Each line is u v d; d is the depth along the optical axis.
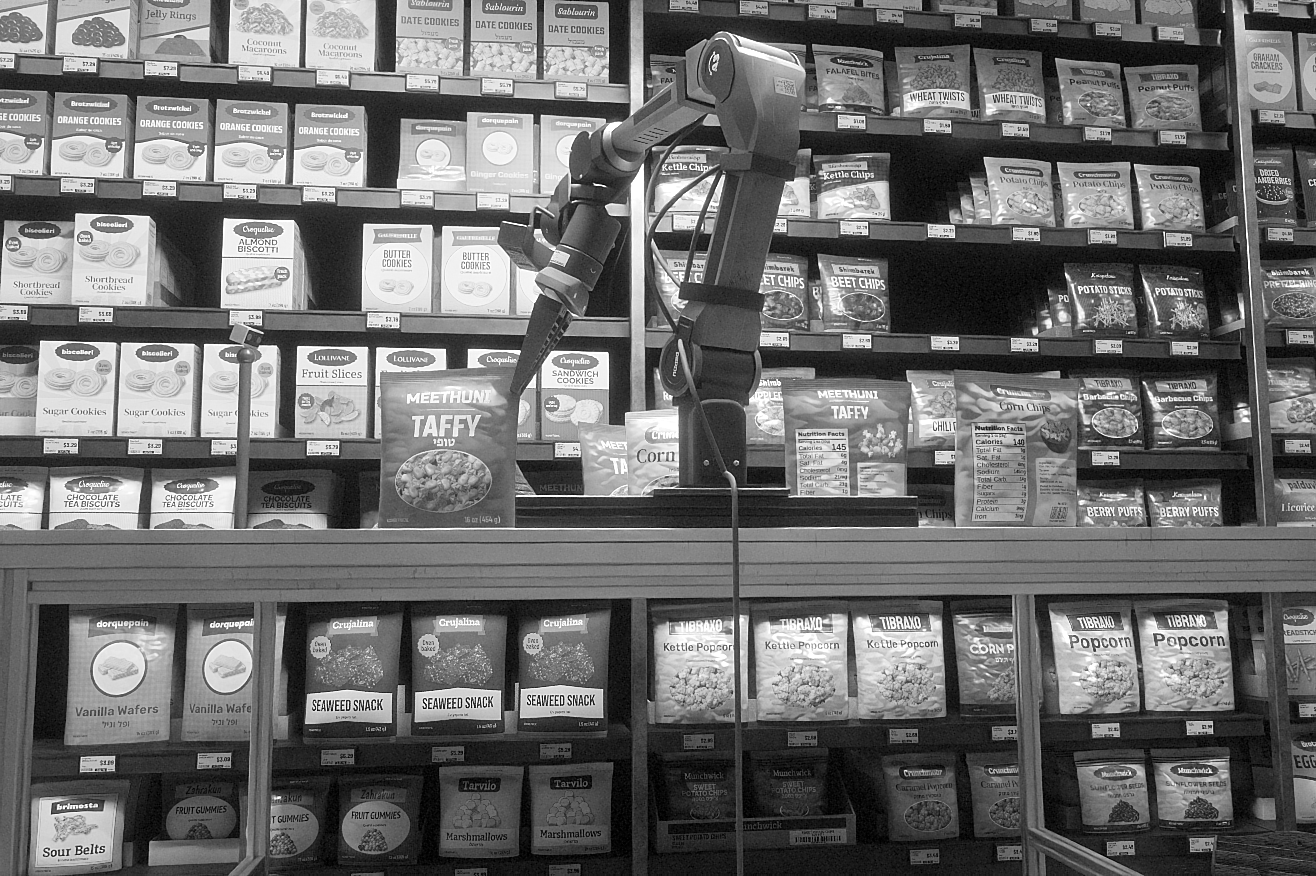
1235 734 2.440
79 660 2.158
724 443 1.086
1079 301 2.516
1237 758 2.665
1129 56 2.674
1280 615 2.419
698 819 2.353
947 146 2.569
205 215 2.371
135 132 2.273
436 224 2.443
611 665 2.679
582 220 1.328
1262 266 2.628
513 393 1.339
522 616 2.332
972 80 2.657
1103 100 2.568
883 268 2.499
